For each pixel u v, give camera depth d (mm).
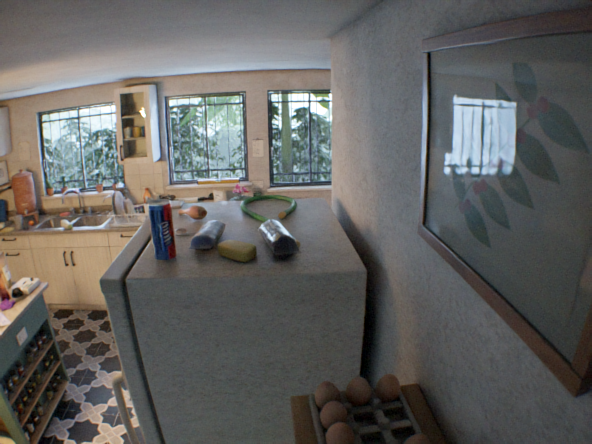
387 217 934
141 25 998
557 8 294
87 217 3980
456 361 573
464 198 518
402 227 831
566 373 292
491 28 390
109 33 1045
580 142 282
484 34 407
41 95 3721
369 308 1124
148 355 978
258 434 1080
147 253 1063
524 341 367
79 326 3617
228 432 1072
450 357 595
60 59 1419
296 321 973
